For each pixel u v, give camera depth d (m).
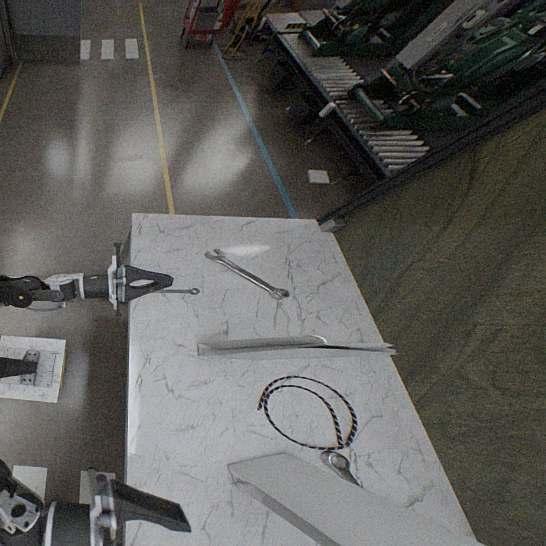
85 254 1.637
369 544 0.256
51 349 0.875
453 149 0.447
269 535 0.398
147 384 0.512
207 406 0.488
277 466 0.408
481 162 0.430
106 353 1.325
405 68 1.669
